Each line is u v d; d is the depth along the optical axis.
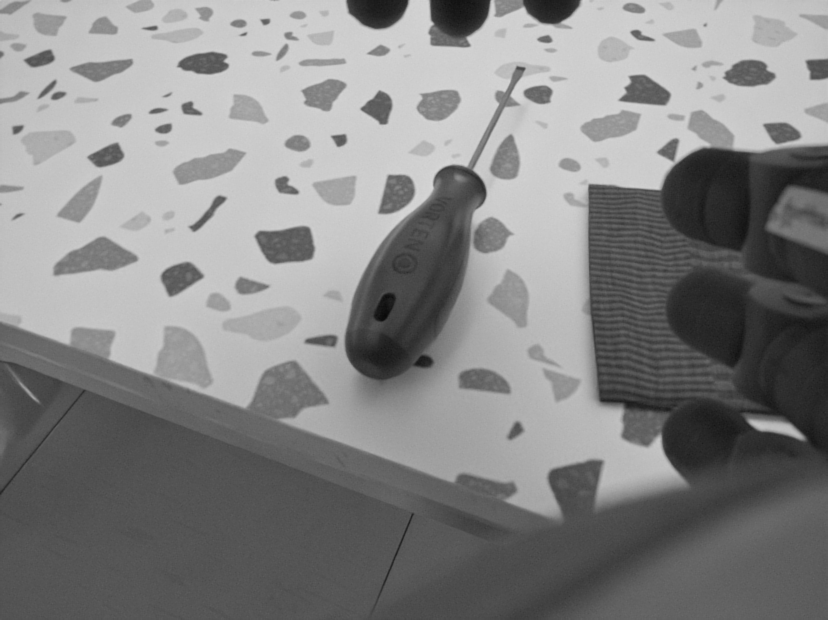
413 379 0.181
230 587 0.892
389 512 0.950
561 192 0.226
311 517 0.948
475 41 0.287
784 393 0.089
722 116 0.250
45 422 1.055
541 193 0.226
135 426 1.047
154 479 0.991
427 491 0.174
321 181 0.232
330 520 0.945
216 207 0.226
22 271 0.209
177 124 0.255
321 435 0.171
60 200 0.230
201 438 1.031
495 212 0.221
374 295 0.169
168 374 0.184
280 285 0.203
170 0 0.316
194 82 0.273
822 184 0.074
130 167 0.240
